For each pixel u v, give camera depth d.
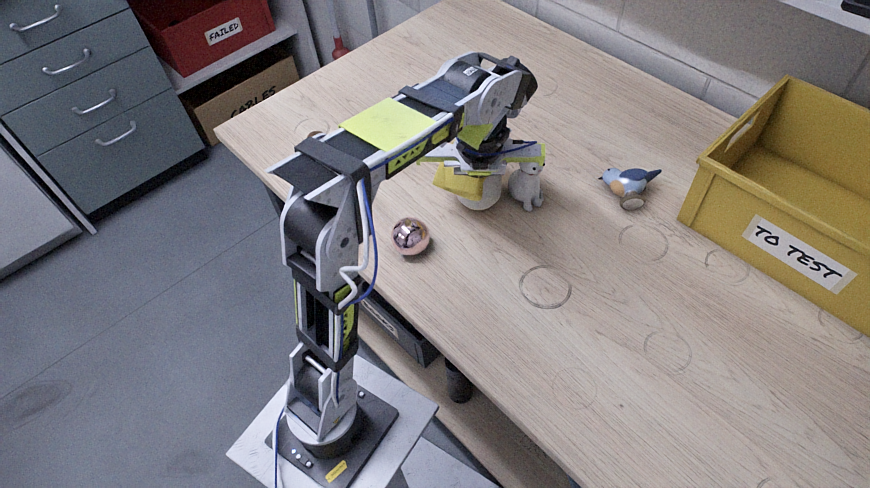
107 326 1.910
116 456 1.646
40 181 2.064
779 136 1.015
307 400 0.773
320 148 0.529
